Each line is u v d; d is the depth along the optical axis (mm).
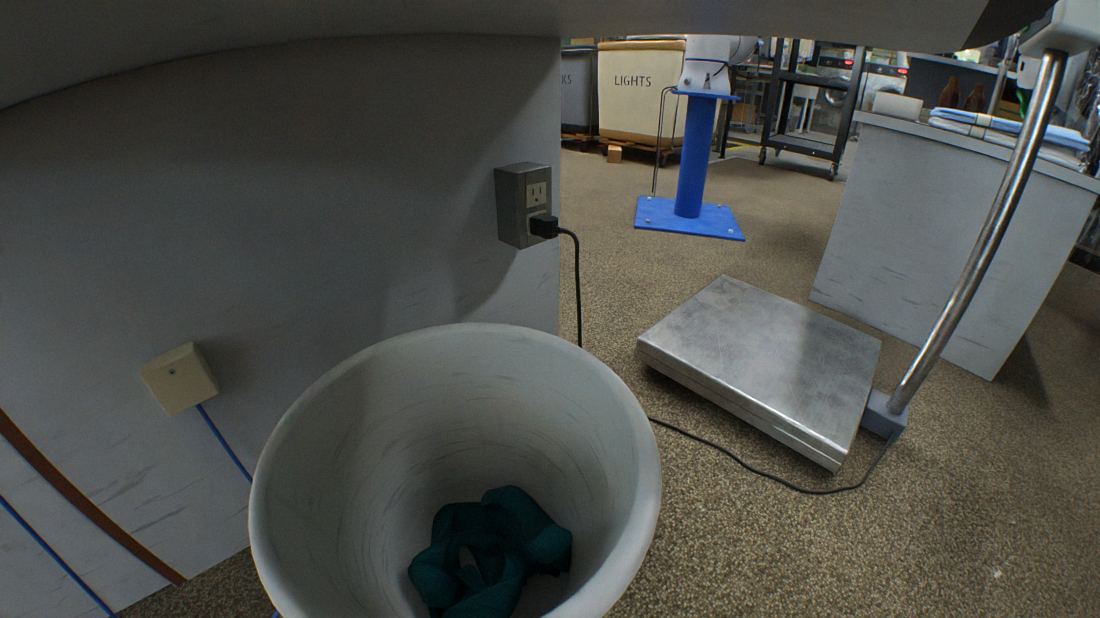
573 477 447
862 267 847
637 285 1067
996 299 614
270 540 232
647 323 913
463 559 462
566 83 2573
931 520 438
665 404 694
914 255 737
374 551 401
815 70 5716
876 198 763
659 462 296
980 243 384
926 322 759
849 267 874
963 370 708
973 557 374
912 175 681
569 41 3146
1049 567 319
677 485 552
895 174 709
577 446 431
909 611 343
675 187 1948
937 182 644
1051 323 850
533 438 488
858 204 801
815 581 405
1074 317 874
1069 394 589
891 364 748
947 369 717
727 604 400
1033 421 549
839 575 405
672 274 1121
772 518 490
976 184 581
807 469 552
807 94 4567
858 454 562
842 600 377
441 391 472
